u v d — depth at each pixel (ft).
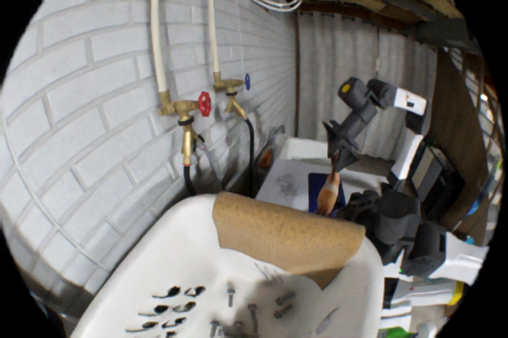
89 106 0.673
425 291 0.313
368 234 0.673
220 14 1.598
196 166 1.891
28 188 0.259
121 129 0.957
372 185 2.099
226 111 1.838
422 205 3.916
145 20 0.813
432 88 3.865
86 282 0.550
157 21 0.778
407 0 1.383
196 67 1.555
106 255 0.819
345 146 1.147
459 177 2.316
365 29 4.507
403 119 5.660
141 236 1.187
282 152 4.023
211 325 0.823
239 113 1.843
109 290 0.395
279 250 0.789
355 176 2.326
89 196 0.738
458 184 2.150
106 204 0.869
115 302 0.382
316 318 0.611
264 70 3.364
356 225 0.631
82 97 0.598
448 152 3.223
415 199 0.438
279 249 0.782
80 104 0.597
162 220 0.794
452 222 2.197
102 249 0.785
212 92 1.894
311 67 6.782
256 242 0.817
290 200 2.119
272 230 0.729
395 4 1.883
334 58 5.982
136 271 0.555
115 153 0.927
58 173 0.505
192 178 1.829
